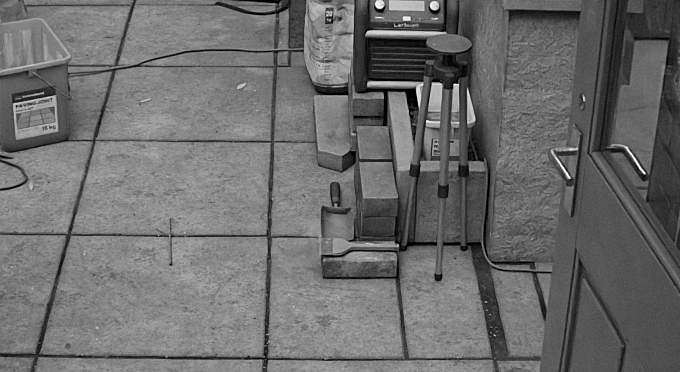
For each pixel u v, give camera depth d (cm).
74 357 358.1
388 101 438.5
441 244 388.0
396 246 392.4
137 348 361.5
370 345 365.2
